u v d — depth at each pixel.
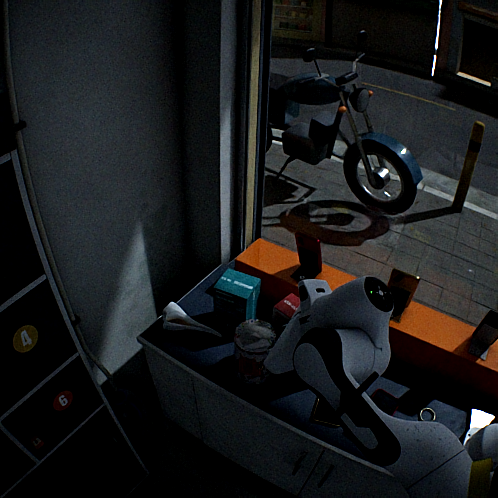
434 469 0.408
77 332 1.020
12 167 0.445
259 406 0.895
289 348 0.721
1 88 0.585
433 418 0.836
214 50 0.909
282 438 0.895
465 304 1.958
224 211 1.234
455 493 0.371
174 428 1.385
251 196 1.350
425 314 1.000
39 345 0.591
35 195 0.775
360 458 0.770
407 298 0.972
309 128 2.787
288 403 0.903
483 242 2.476
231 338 1.071
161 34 0.887
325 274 1.133
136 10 0.778
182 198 1.268
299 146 2.745
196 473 1.231
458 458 0.409
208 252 1.351
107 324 1.160
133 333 1.297
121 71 0.840
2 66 0.562
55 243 0.878
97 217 0.975
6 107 0.391
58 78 0.697
